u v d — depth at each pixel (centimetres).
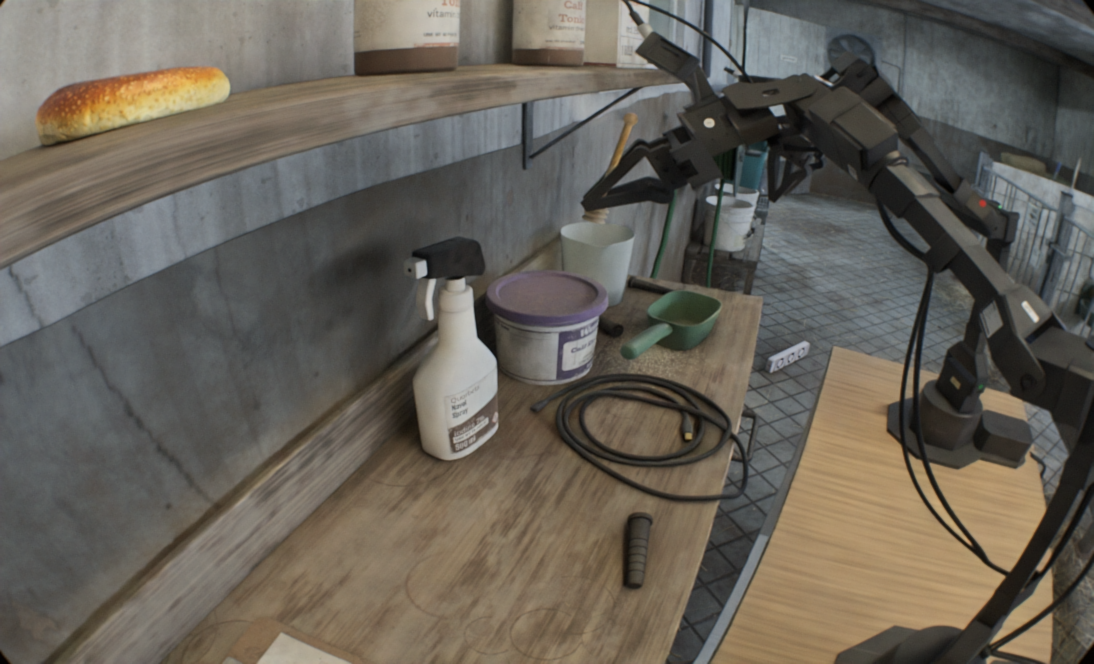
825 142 40.1
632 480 61.6
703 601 133.1
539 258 100.4
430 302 55.5
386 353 67.6
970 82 429.1
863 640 48.6
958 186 58.4
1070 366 23.2
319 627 42.3
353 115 20.1
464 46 65.5
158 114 18.2
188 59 31.8
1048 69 369.4
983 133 450.5
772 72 460.1
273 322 48.9
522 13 53.1
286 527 51.6
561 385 79.7
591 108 114.6
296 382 53.5
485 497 59.7
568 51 55.0
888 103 53.1
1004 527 60.3
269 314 48.1
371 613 44.6
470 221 79.3
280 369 50.9
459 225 76.7
